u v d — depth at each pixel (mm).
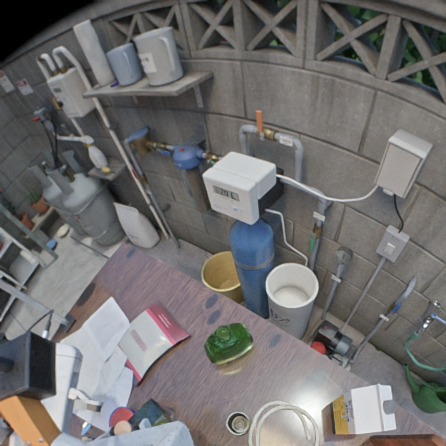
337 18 237
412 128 402
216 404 729
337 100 428
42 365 153
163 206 1360
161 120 707
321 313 1480
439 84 281
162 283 803
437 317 836
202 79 454
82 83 530
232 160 599
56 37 320
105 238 1530
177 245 1610
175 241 1567
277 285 1137
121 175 1209
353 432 506
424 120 368
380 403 459
